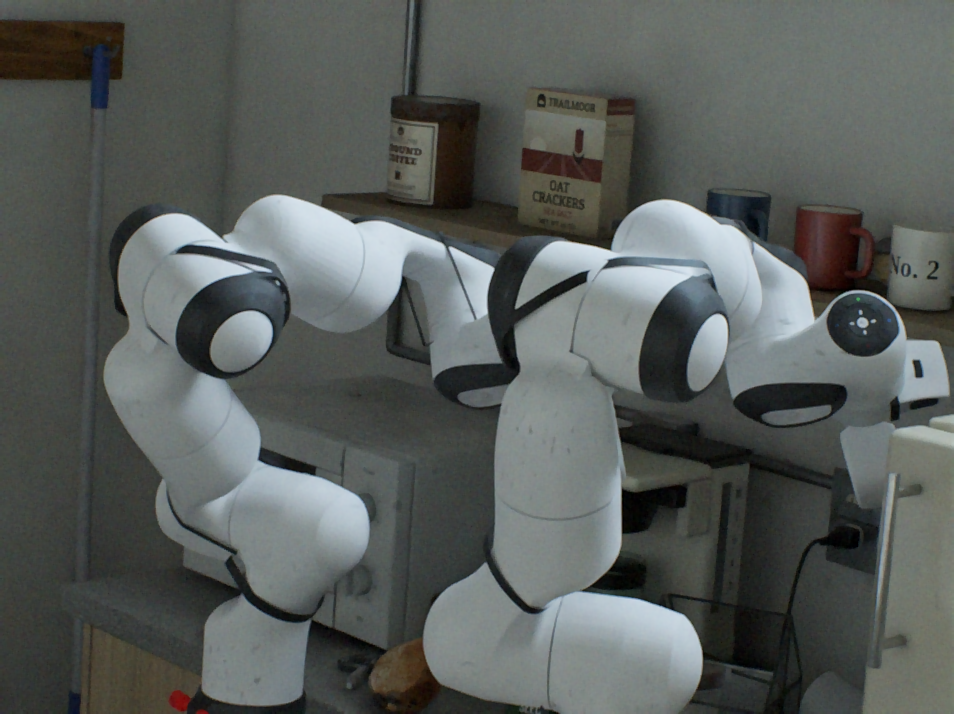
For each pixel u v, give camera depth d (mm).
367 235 2566
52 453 4079
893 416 2576
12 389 4006
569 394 2118
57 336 4045
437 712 3123
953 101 3096
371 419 3504
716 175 3395
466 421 3534
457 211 3590
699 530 3180
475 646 2261
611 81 3529
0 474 4020
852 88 3211
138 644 3428
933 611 2328
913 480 2335
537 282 2160
